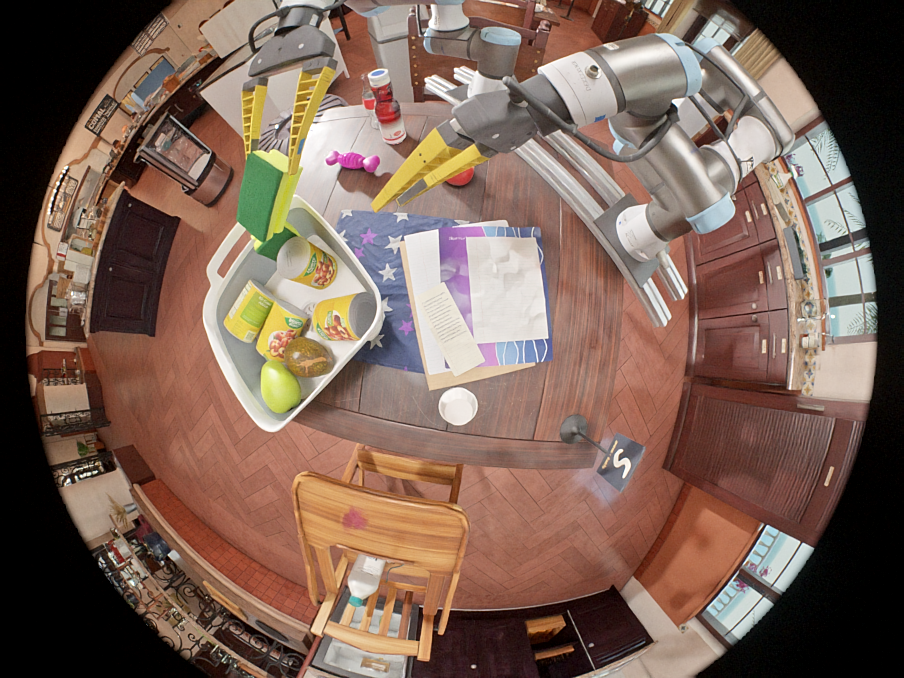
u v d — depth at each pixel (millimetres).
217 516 1070
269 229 231
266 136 662
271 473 1134
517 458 436
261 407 312
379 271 461
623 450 275
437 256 458
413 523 406
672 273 424
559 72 98
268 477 1130
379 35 658
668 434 1154
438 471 832
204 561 609
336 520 403
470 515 1129
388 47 762
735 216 700
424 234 462
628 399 1177
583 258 466
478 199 474
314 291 438
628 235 393
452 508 409
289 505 1116
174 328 1200
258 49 89
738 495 412
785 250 341
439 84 462
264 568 1013
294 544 1084
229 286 334
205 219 1269
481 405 444
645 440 1155
